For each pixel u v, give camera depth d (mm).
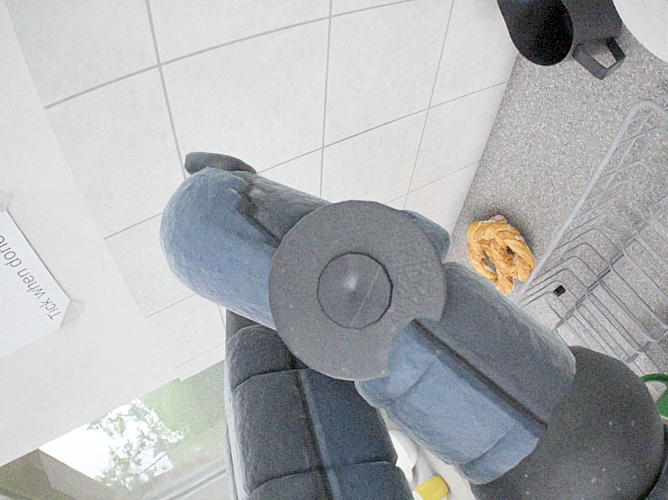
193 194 50
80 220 396
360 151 546
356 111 491
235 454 56
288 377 58
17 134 304
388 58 458
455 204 799
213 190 50
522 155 652
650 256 503
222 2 319
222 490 1851
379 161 582
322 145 501
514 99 619
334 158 528
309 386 57
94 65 298
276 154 472
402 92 509
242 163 54
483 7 475
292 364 60
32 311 431
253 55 370
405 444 1453
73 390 569
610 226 566
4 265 372
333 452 50
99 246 431
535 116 601
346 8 385
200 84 362
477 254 801
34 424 569
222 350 704
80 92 306
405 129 563
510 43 550
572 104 540
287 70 402
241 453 52
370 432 53
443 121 596
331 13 381
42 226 375
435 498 1416
